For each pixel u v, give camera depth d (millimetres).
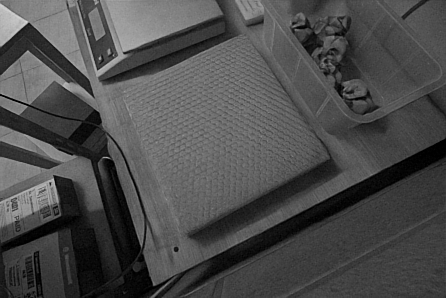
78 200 619
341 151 402
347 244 219
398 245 161
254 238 656
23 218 541
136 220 382
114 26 449
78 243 517
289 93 442
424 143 399
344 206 442
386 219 235
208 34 472
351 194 570
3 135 1347
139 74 473
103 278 554
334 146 405
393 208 261
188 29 443
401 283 117
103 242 583
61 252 488
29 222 537
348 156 399
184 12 451
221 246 364
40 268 473
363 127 414
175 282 552
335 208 472
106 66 448
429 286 105
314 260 220
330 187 384
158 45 447
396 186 386
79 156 659
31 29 644
